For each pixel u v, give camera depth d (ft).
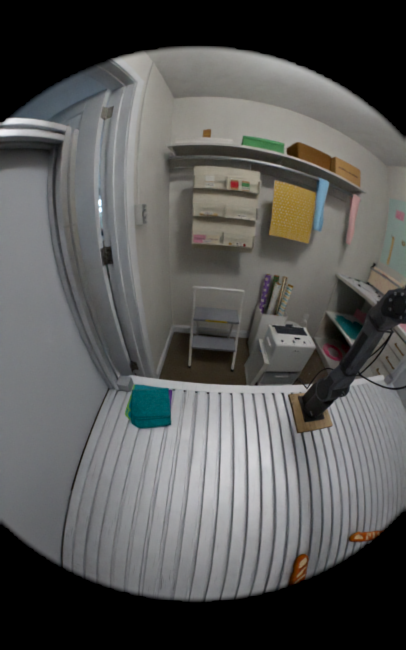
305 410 1.350
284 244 4.112
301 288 4.795
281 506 0.677
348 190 2.419
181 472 0.999
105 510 0.623
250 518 0.638
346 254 3.819
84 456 0.968
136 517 0.642
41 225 0.603
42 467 0.513
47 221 0.637
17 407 0.501
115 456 1.040
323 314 5.201
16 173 0.250
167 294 5.004
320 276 4.444
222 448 1.176
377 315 0.654
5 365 0.473
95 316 1.172
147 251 3.051
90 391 1.273
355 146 1.405
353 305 4.648
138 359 3.646
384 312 0.585
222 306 5.529
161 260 4.017
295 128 1.864
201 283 5.140
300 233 3.289
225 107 1.818
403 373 1.212
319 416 1.285
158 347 4.532
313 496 0.668
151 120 1.493
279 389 1.663
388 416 1.022
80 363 1.158
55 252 0.773
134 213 2.222
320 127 1.509
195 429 1.322
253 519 0.626
